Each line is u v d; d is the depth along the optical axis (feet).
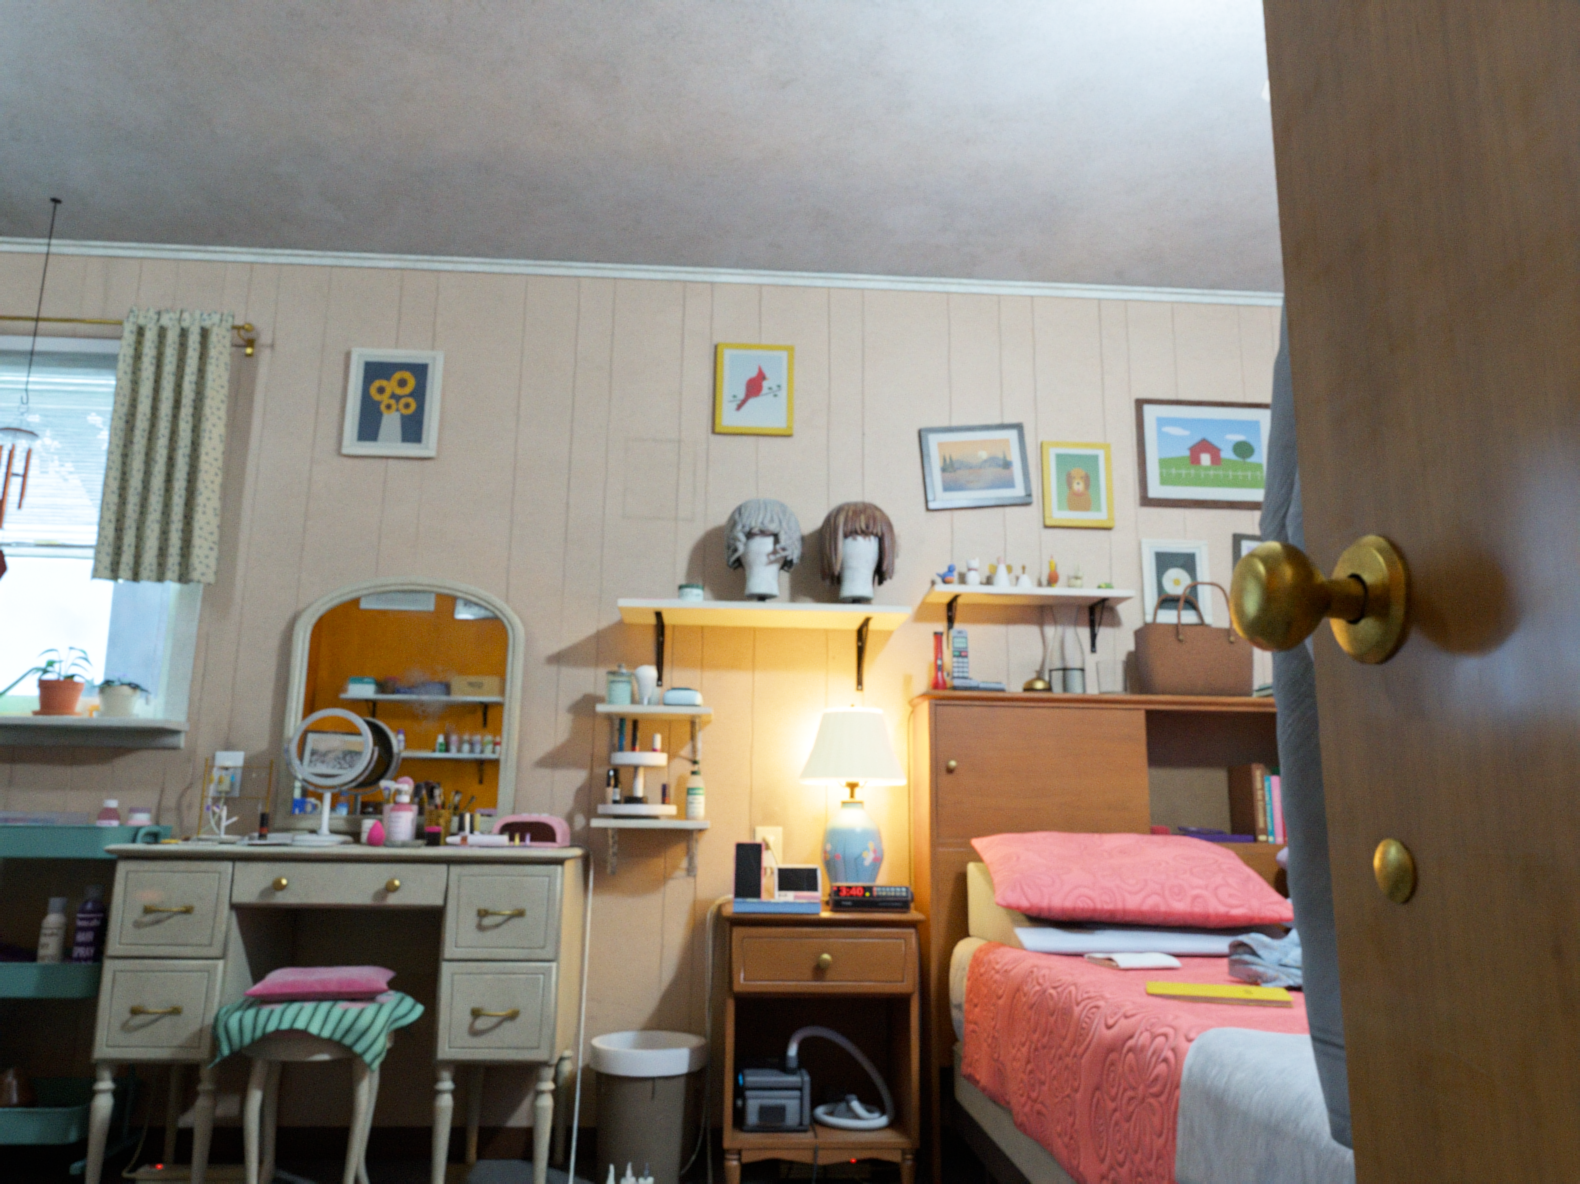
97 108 8.462
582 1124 9.269
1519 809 1.494
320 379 10.391
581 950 9.539
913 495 10.522
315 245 10.445
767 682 10.088
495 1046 8.018
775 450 10.525
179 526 9.731
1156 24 7.411
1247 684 9.738
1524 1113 1.470
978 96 8.170
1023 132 8.586
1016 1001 6.707
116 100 8.364
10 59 7.925
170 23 7.540
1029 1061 6.244
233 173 9.293
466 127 8.627
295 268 10.586
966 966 8.072
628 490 10.360
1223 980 6.290
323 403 10.344
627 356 10.618
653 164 9.076
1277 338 11.076
